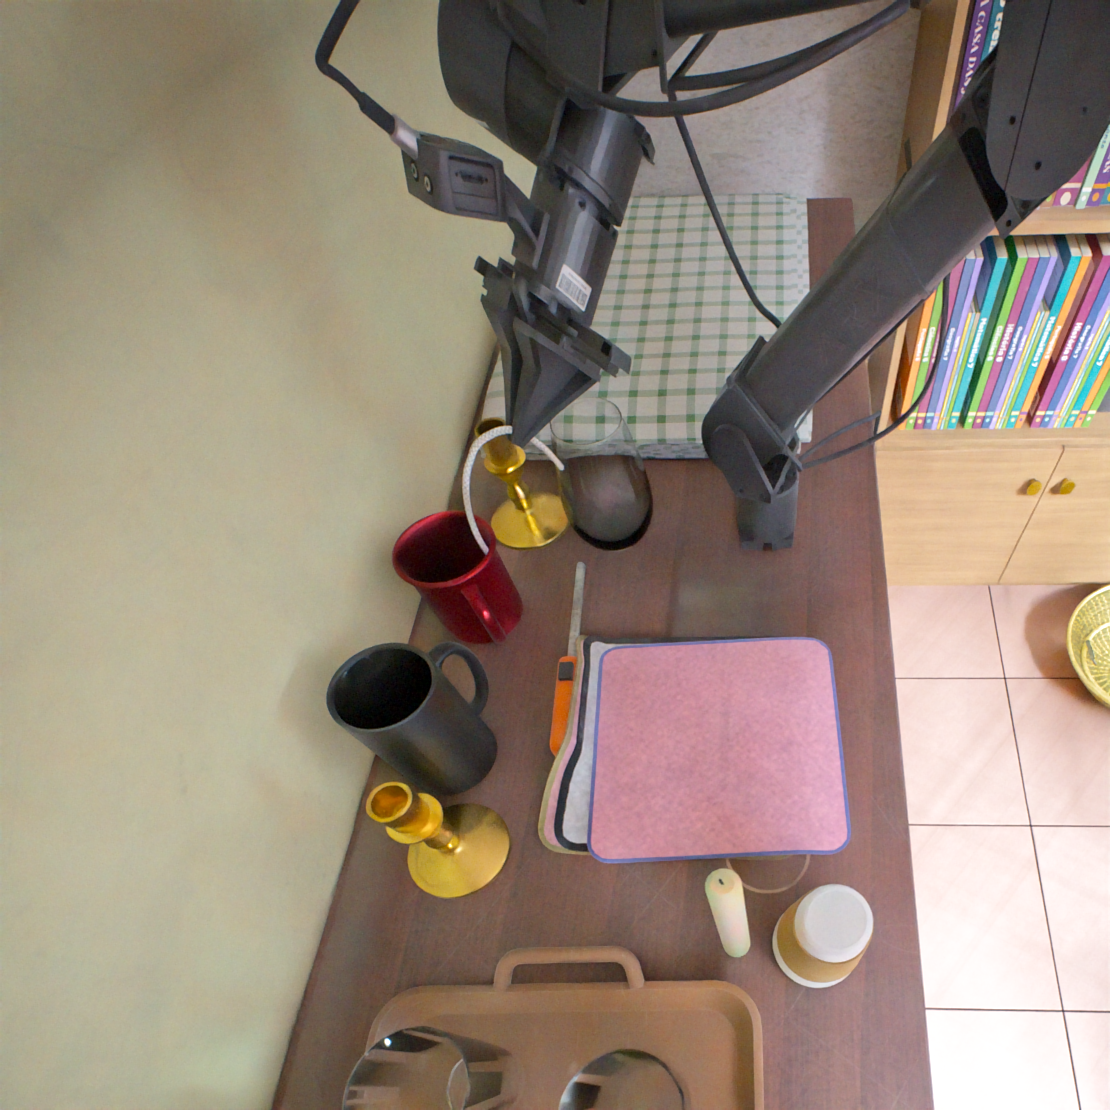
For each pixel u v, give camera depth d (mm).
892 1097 388
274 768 401
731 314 681
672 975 422
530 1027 408
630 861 451
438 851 444
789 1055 400
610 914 440
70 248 282
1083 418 1168
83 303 287
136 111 310
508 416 441
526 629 545
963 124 286
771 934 431
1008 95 265
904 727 1441
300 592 422
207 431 351
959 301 992
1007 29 250
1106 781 1371
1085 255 933
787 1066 397
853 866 449
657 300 698
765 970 422
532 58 327
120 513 304
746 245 734
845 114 958
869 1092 390
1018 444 1187
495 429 436
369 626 496
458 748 443
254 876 386
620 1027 406
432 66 580
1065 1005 1187
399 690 454
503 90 335
